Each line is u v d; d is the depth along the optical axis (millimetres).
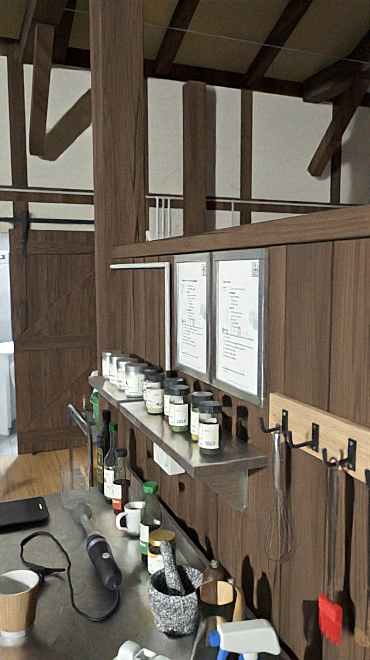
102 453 1904
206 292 1330
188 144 5132
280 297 1039
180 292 1510
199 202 5213
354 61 4949
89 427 2494
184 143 5223
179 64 5174
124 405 1525
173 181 5279
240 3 4612
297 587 1031
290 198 5799
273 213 5739
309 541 986
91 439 2476
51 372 4985
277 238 1020
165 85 5147
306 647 1012
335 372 893
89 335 5063
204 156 5183
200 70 5260
